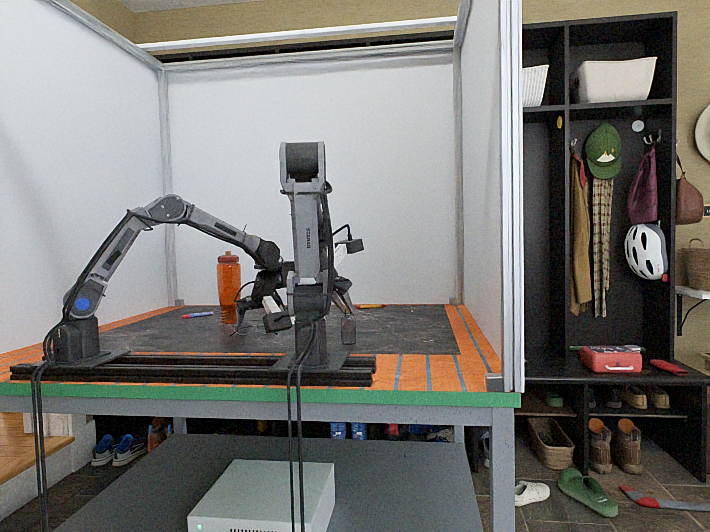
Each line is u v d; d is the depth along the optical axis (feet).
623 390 7.430
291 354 3.296
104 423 7.877
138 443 7.688
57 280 4.689
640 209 7.349
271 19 8.677
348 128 6.342
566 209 7.295
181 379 3.067
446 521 4.516
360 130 6.322
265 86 6.467
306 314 3.046
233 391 2.981
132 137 5.967
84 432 7.417
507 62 2.668
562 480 6.293
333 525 4.498
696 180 7.841
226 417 3.032
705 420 6.405
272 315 4.022
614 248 8.051
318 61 6.348
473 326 4.716
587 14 7.932
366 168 6.339
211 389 3.000
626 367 6.544
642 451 7.428
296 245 2.908
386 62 6.226
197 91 6.604
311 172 2.906
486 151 3.934
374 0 8.402
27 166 4.354
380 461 5.749
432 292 6.309
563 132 7.306
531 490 6.074
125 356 3.441
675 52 6.964
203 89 6.590
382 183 6.320
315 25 8.571
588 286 7.334
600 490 6.033
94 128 5.267
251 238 4.020
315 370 2.903
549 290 8.236
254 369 3.011
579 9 7.945
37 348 4.225
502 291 2.732
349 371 2.915
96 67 5.319
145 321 5.496
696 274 7.402
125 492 5.188
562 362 7.258
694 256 7.386
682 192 6.992
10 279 4.151
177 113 6.662
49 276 4.588
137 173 6.059
